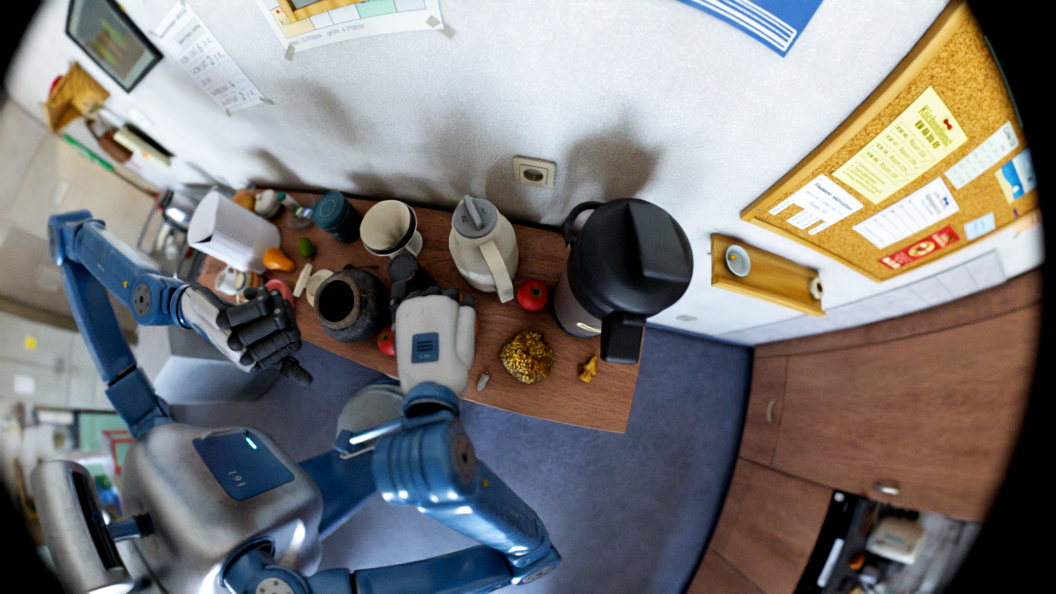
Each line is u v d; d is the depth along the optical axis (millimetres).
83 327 163
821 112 177
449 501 196
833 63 118
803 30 110
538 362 574
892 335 412
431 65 321
